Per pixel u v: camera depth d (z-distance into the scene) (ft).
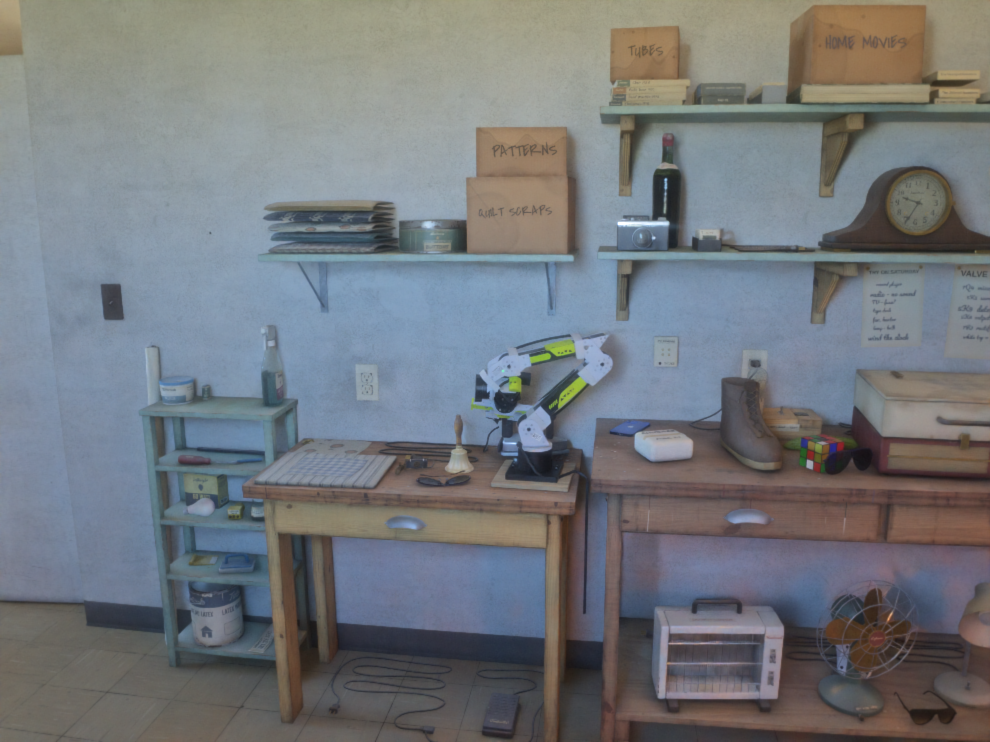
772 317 7.672
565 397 7.098
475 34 7.549
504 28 7.500
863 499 6.041
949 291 7.380
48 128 8.373
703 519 6.333
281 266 8.297
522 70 7.554
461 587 8.732
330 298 8.288
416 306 8.171
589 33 7.398
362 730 7.670
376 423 8.491
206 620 8.581
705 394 7.917
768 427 6.702
